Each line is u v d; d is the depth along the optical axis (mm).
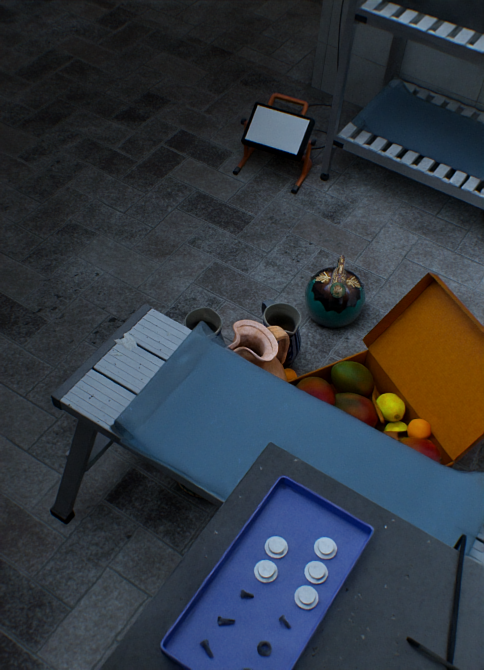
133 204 2602
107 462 1992
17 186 2628
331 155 2646
